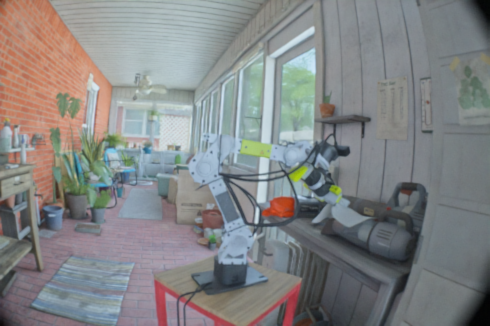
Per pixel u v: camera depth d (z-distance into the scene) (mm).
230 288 688
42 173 2701
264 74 2604
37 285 1305
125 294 1576
